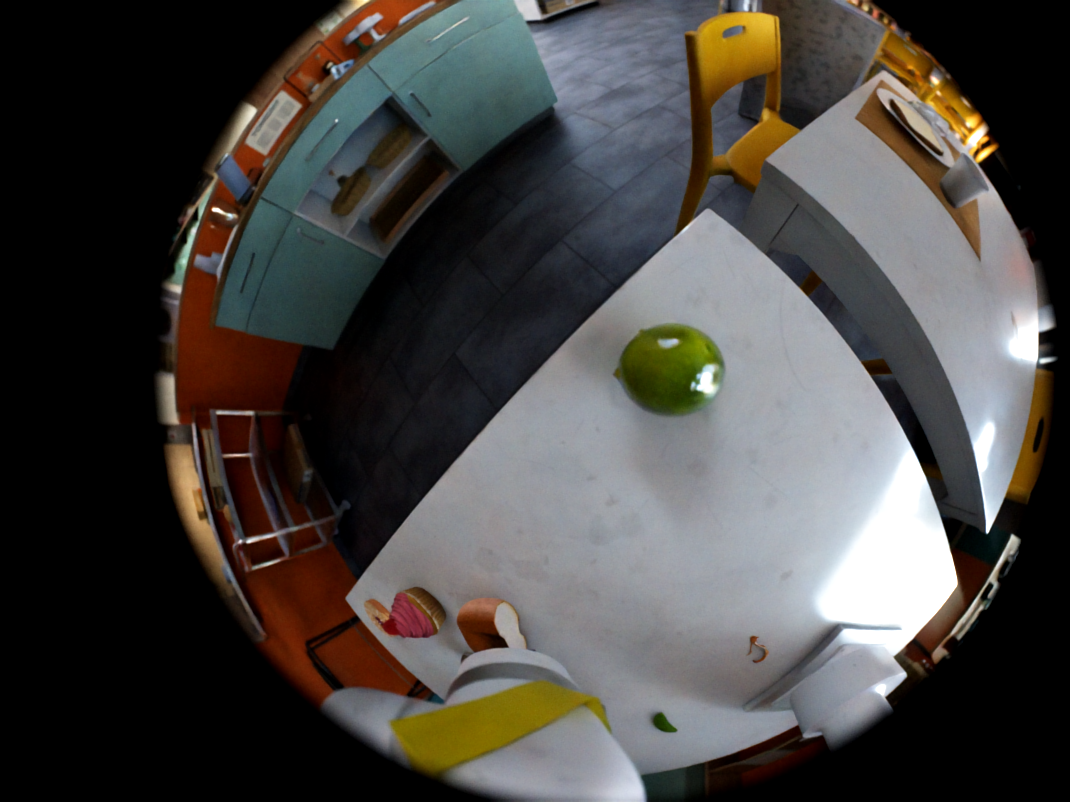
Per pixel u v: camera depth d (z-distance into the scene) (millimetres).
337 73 274
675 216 992
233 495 524
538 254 1059
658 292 217
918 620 108
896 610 130
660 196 1009
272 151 366
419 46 394
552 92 975
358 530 1118
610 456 211
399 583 232
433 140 824
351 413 1170
